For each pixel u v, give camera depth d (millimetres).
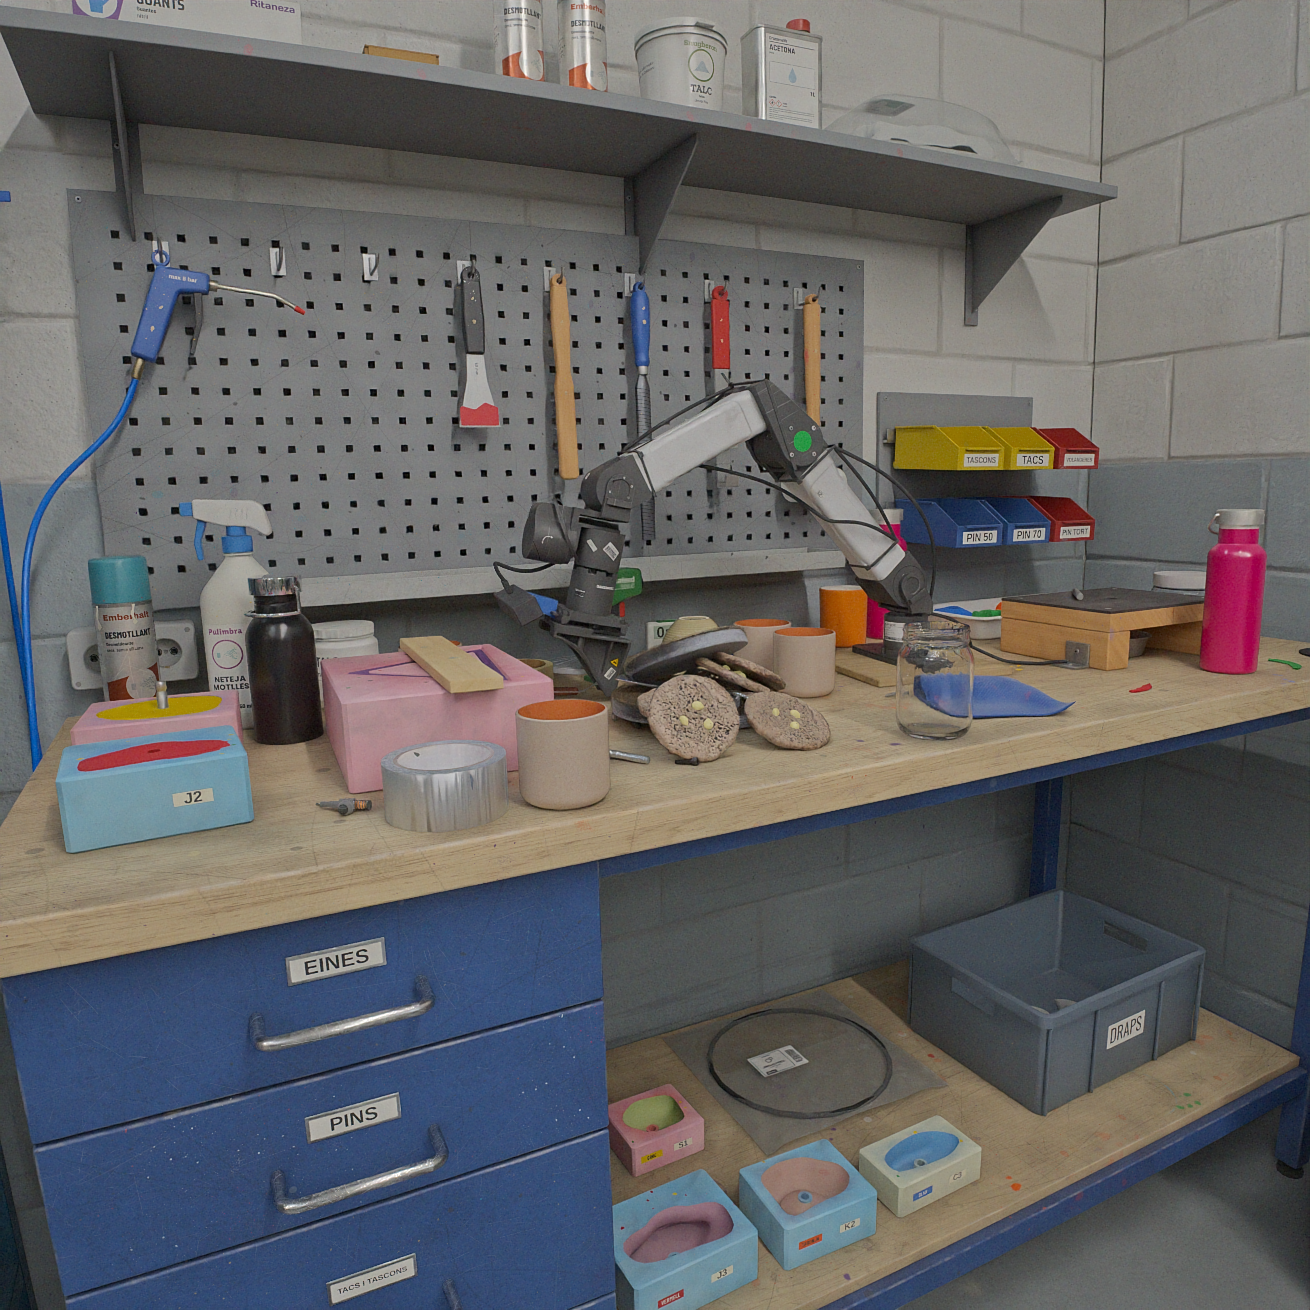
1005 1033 1410
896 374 1690
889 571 1280
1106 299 1861
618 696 1047
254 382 1215
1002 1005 1399
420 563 1347
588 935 824
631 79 1394
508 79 1087
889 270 1650
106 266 1121
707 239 1488
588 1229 873
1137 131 1754
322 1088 739
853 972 1869
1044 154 1770
